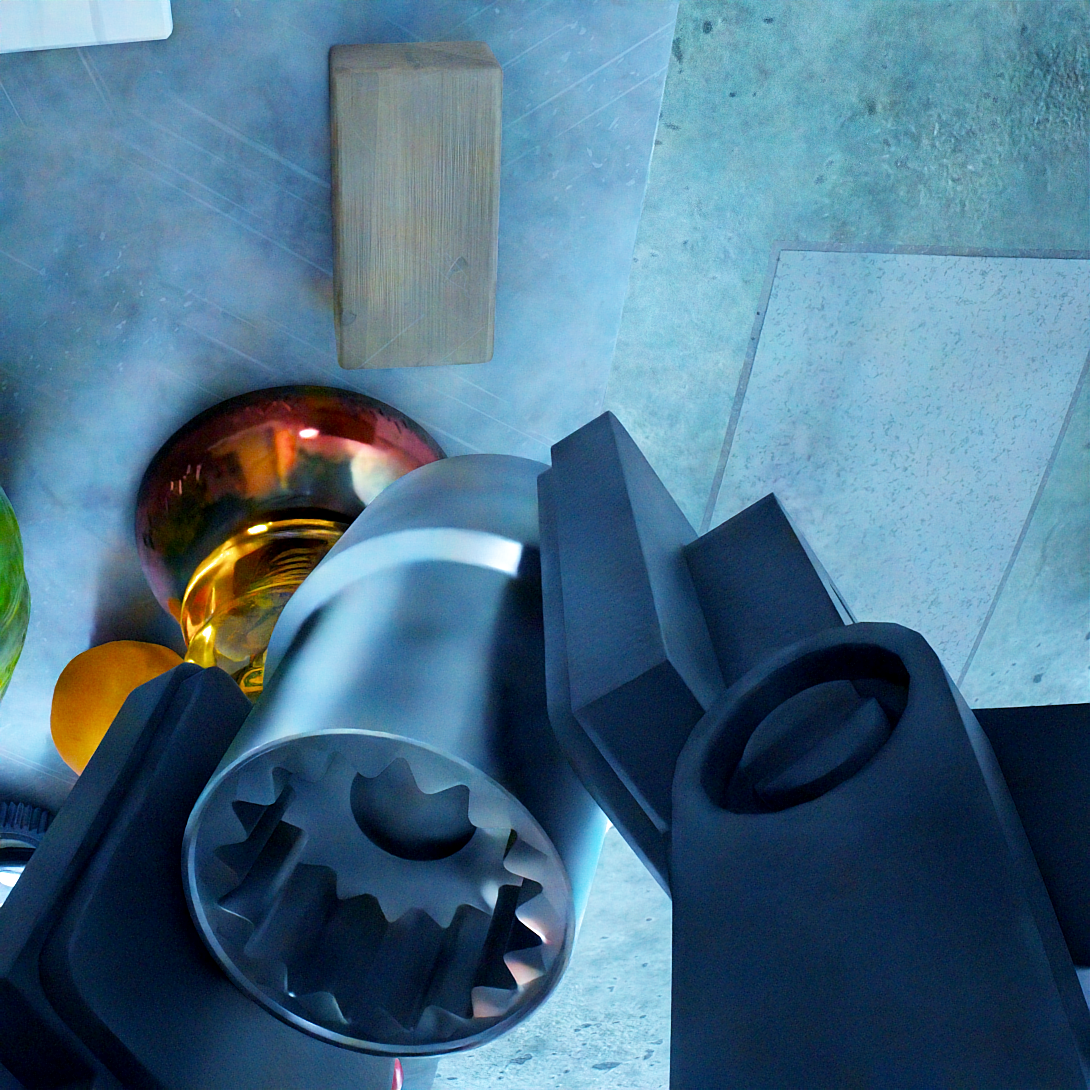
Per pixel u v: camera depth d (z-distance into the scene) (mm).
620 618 56
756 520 73
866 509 1522
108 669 416
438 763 62
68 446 417
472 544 85
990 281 1420
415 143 356
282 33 374
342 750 64
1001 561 1578
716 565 71
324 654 74
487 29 378
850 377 1449
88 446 418
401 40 377
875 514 1526
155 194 389
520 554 84
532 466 103
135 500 426
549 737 68
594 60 383
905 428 1483
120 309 401
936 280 1413
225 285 400
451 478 99
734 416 1457
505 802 61
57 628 444
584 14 378
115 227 391
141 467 422
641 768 50
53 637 446
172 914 67
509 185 395
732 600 66
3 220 388
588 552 66
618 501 70
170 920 67
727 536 74
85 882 65
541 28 378
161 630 447
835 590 74
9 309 399
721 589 68
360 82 349
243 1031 65
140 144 383
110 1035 56
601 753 51
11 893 66
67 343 404
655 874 52
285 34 374
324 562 89
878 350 1439
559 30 379
